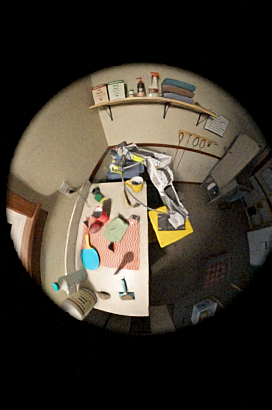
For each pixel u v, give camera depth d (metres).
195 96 0.272
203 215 1.368
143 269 0.337
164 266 0.962
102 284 0.267
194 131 0.682
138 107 0.493
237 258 0.731
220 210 1.399
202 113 0.407
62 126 0.197
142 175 0.758
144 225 0.469
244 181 0.914
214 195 1.411
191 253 1.032
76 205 0.443
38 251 0.109
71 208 0.408
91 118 0.415
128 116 0.586
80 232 0.428
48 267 0.125
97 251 0.377
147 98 0.308
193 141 0.789
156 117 0.601
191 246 1.095
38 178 0.160
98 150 0.700
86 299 0.142
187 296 0.591
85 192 0.550
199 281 0.665
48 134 0.138
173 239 0.445
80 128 0.350
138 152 0.331
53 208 0.261
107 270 0.322
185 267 0.916
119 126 0.692
